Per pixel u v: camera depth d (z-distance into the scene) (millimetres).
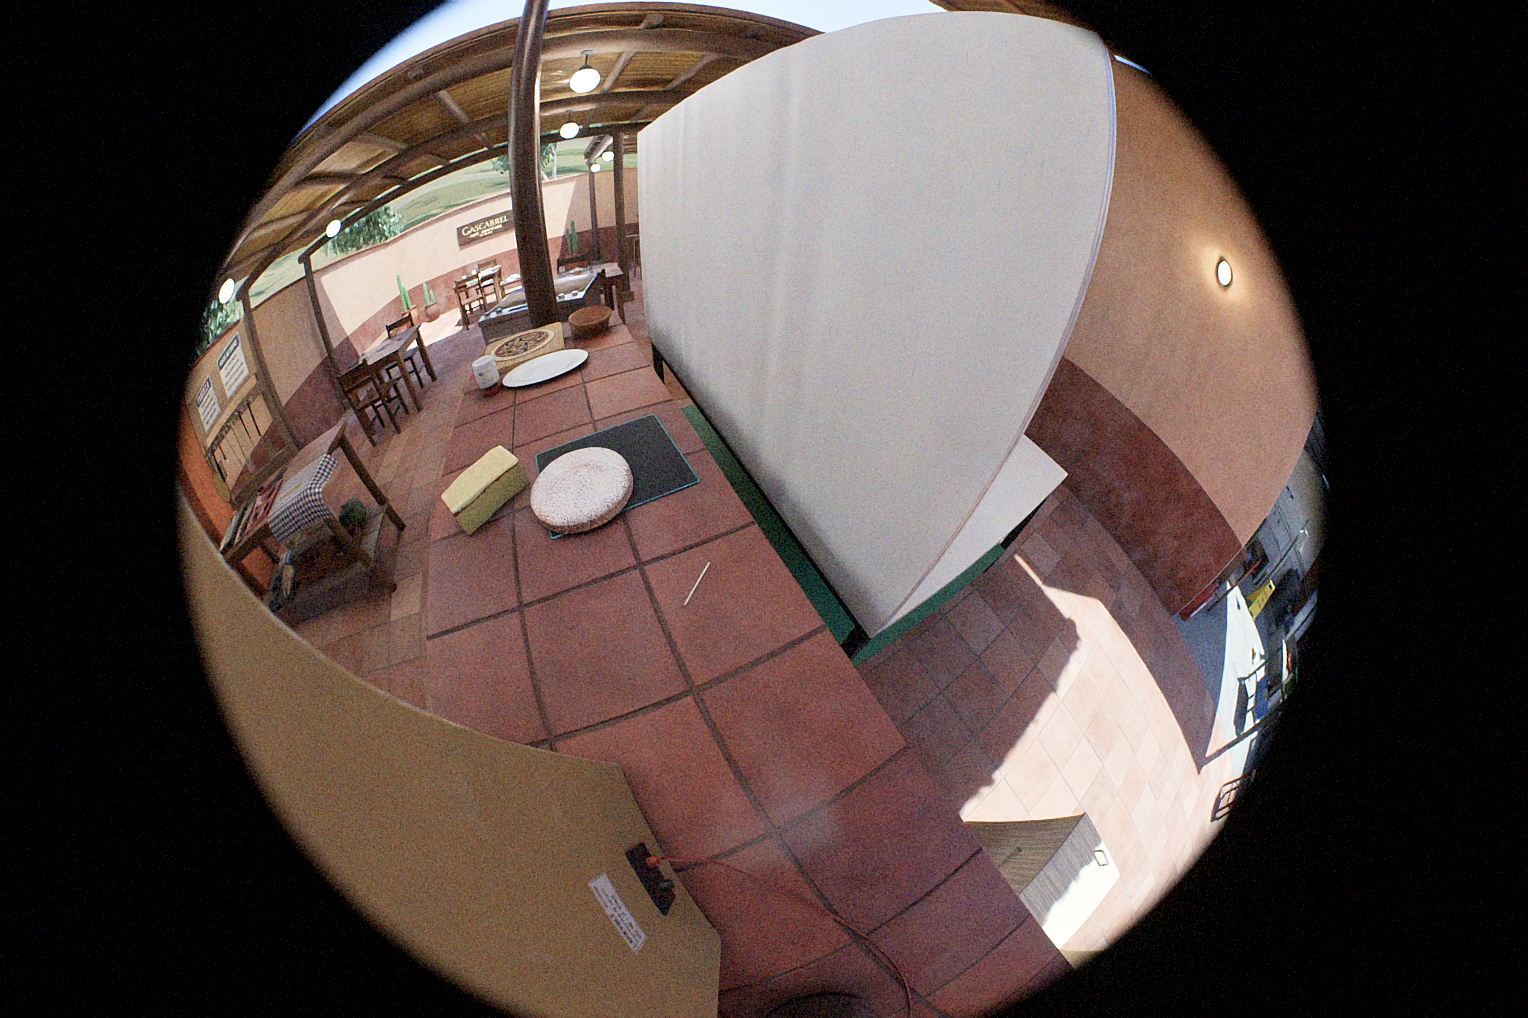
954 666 1367
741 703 453
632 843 234
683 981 73
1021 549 1841
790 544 1537
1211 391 825
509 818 109
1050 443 2333
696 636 521
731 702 454
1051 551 1826
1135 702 1007
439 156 1579
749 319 773
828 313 540
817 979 131
